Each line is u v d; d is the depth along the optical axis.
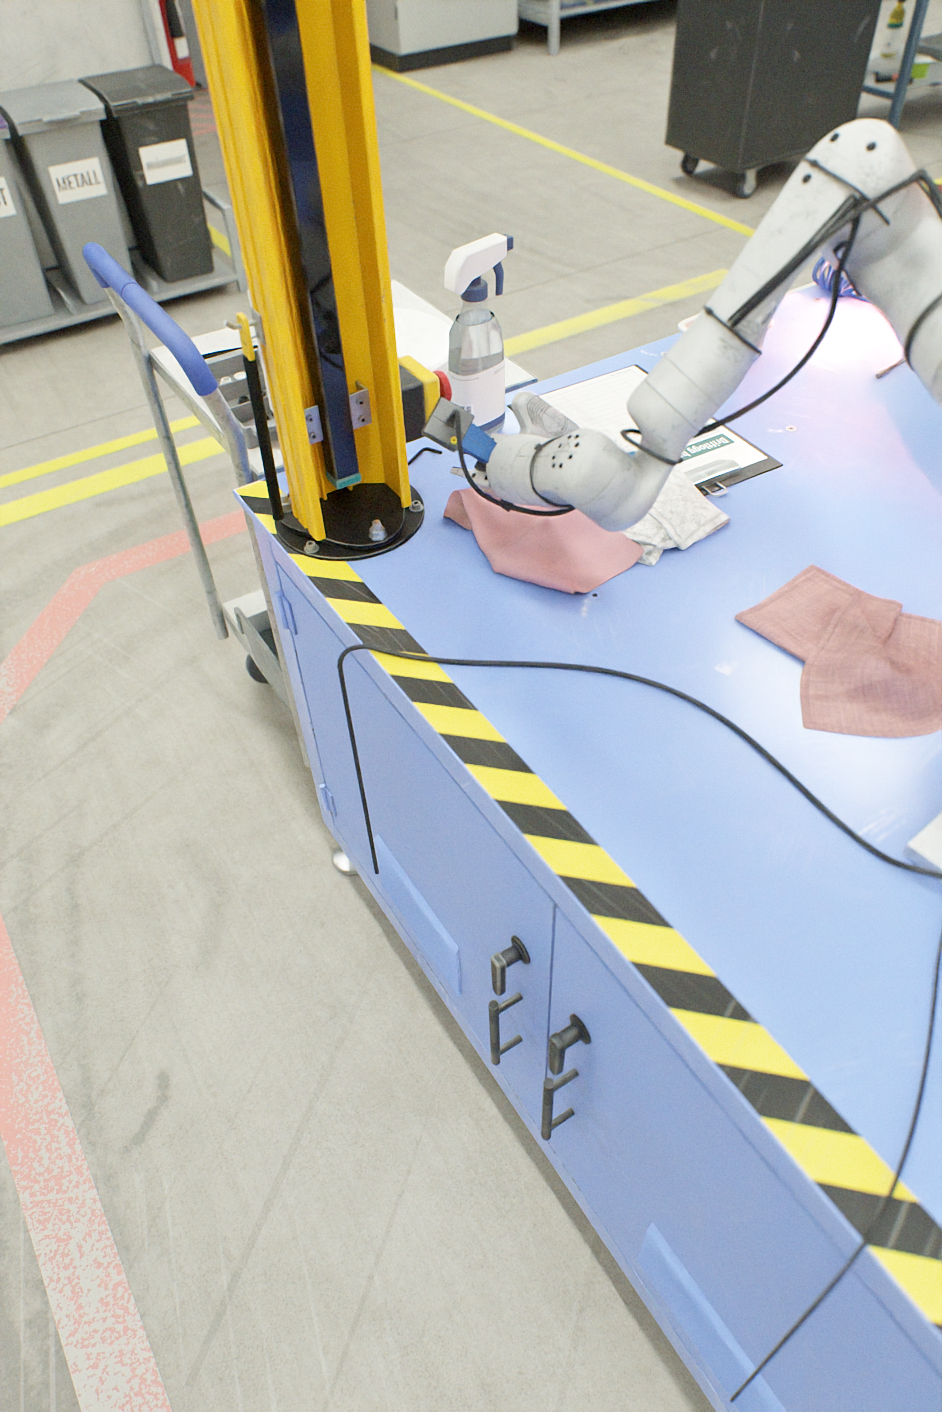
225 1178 1.463
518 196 4.242
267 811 1.942
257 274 0.966
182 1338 1.322
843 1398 0.810
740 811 0.893
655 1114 0.915
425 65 5.703
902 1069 0.724
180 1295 1.357
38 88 3.145
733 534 1.182
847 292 1.589
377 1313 1.336
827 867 0.848
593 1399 1.263
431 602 1.108
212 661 2.248
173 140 3.241
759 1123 0.702
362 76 0.877
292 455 1.113
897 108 4.376
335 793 1.580
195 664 2.242
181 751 2.058
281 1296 1.353
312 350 1.060
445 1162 1.470
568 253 3.804
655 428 0.880
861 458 1.288
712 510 1.183
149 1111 1.535
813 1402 0.873
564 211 4.108
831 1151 0.685
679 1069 0.820
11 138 3.215
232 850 1.878
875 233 0.803
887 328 1.541
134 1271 1.380
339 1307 1.342
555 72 5.581
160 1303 1.351
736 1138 0.778
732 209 4.074
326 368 1.071
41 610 2.390
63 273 3.530
